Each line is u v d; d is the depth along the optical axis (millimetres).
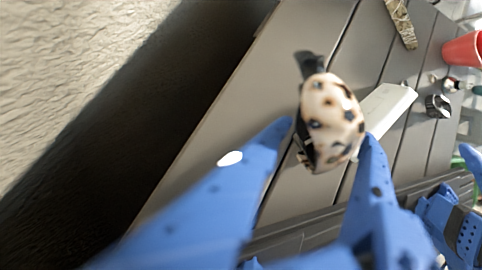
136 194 350
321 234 186
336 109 67
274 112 200
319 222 206
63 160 160
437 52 393
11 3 88
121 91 180
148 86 214
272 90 200
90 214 242
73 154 167
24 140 124
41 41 105
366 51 280
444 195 284
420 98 349
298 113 77
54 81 122
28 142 127
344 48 257
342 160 77
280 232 183
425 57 369
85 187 205
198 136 162
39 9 98
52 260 219
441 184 298
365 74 276
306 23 227
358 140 78
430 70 374
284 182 201
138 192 354
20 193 140
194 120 440
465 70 461
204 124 165
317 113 64
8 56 96
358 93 266
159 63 211
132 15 149
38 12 98
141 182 342
